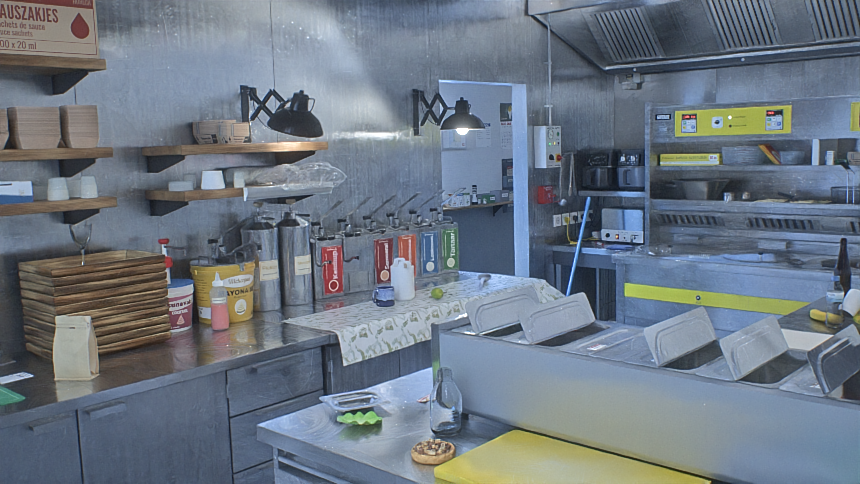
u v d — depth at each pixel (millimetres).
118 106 3448
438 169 4962
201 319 3633
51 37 2929
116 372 2857
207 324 3594
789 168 5077
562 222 5993
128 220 3512
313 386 3337
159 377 2788
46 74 3178
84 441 2638
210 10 3743
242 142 3575
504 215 7561
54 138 2976
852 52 5098
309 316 3693
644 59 6067
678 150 5933
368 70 4488
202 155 3758
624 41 6020
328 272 4093
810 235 5104
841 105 4798
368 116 4509
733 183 5757
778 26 5287
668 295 5200
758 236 5325
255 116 3878
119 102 3450
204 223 3788
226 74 3826
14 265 3177
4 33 2815
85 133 3063
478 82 5249
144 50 3518
